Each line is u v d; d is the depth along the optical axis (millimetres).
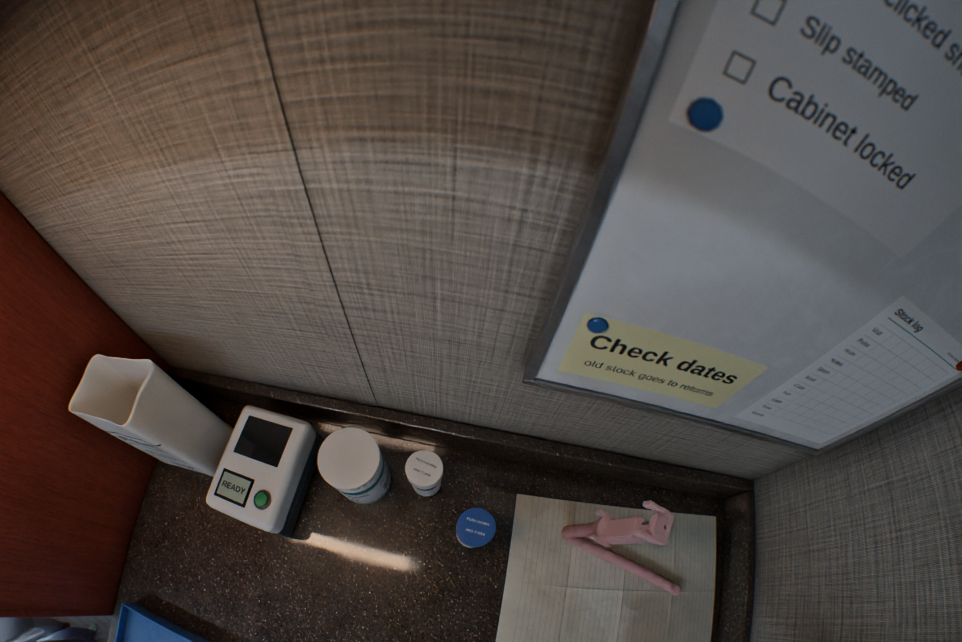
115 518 403
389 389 418
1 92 76
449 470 494
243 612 407
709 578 427
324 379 428
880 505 207
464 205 180
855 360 163
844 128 64
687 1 55
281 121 138
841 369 177
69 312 282
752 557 383
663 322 208
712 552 442
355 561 443
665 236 152
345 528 460
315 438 467
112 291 309
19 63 66
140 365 331
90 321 317
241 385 476
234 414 521
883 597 174
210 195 187
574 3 74
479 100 122
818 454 289
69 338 291
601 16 75
